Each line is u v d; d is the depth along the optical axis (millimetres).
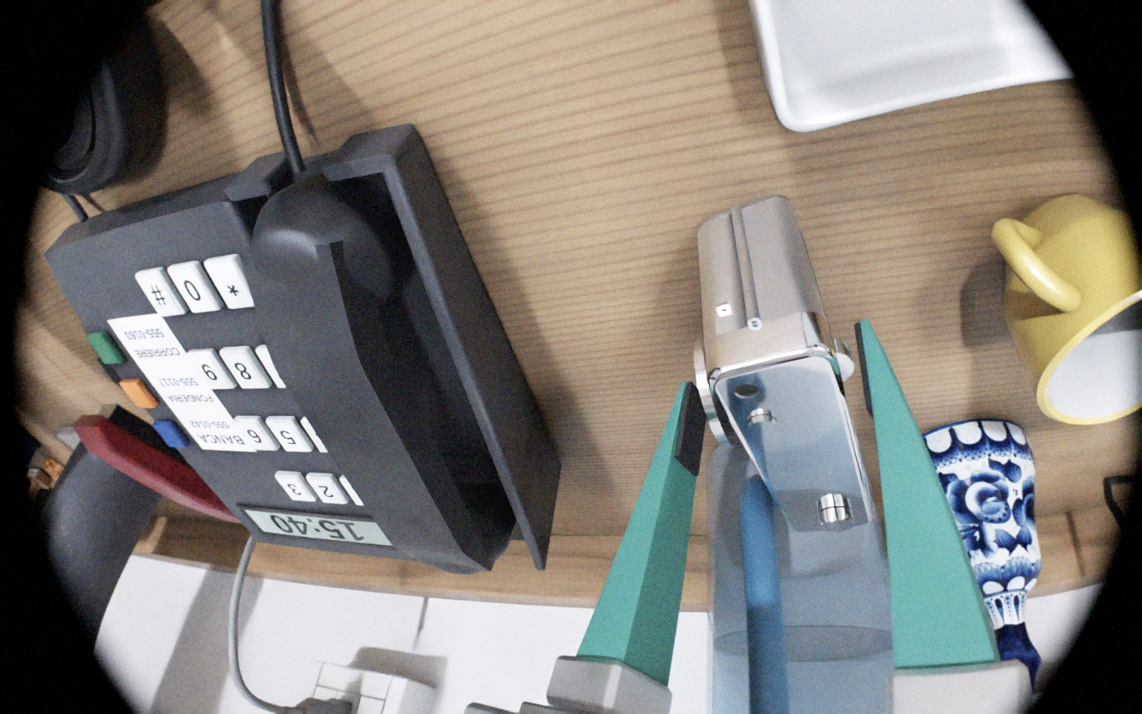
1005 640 184
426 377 206
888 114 129
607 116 141
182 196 165
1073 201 127
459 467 231
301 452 228
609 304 199
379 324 153
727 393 126
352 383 152
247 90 144
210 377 199
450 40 129
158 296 175
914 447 99
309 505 258
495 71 135
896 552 87
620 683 107
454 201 170
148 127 145
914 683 68
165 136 158
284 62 137
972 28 104
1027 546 193
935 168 138
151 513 407
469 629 398
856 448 139
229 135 157
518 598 382
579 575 372
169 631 477
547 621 385
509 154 154
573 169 156
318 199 138
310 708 300
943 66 107
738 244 143
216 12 125
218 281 165
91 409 350
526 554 396
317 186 141
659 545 134
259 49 134
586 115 142
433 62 134
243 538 496
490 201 168
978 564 199
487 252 186
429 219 153
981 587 198
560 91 137
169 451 302
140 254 169
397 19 126
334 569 439
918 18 106
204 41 132
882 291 176
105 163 139
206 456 248
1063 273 117
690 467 154
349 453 175
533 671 363
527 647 376
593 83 135
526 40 128
